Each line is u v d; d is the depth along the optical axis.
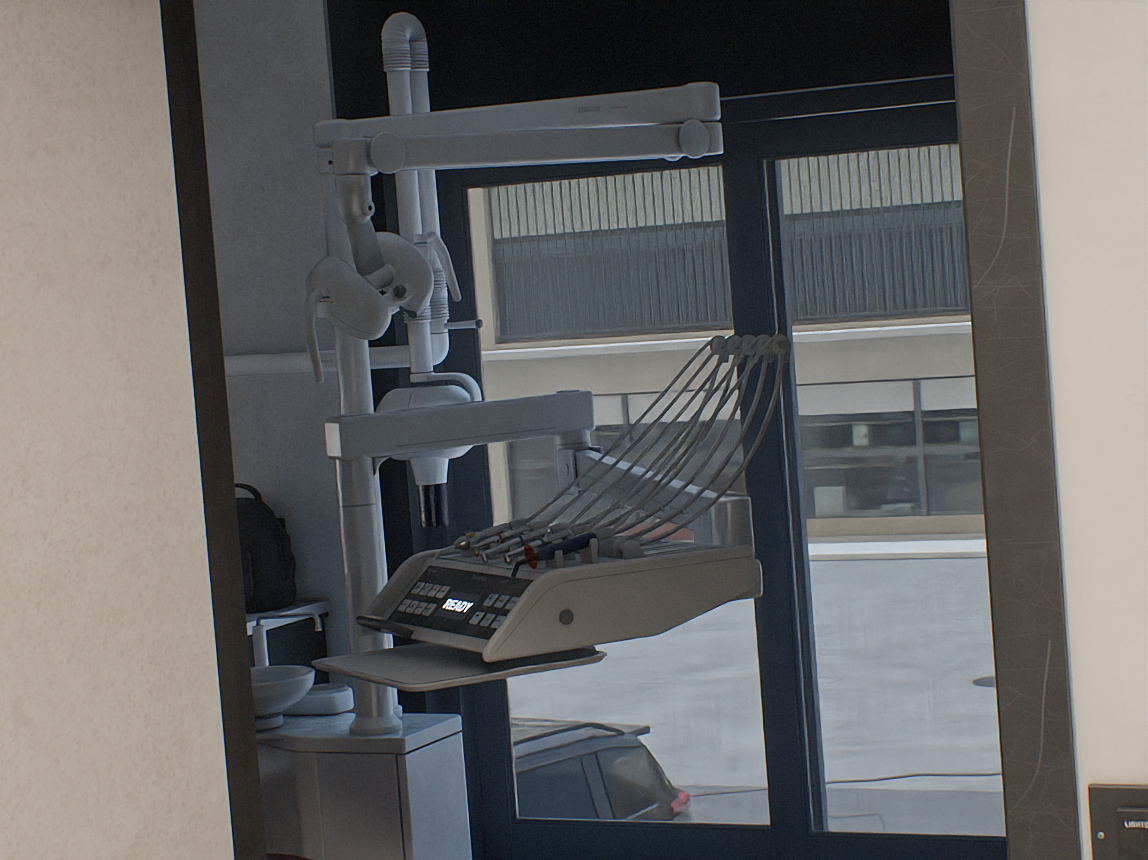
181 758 2.570
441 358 5.937
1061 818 2.256
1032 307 2.227
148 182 2.559
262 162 6.275
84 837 2.439
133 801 2.503
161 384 2.565
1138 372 2.203
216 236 6.351
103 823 2.463
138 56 2.552
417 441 5.079
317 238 6.228
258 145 6.276
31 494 2.392
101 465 2.480
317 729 5.140
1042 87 2.217
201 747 2.599
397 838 5.000
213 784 2.613
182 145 2.681
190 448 2.601
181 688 2.574
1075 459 2.234
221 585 2.710
